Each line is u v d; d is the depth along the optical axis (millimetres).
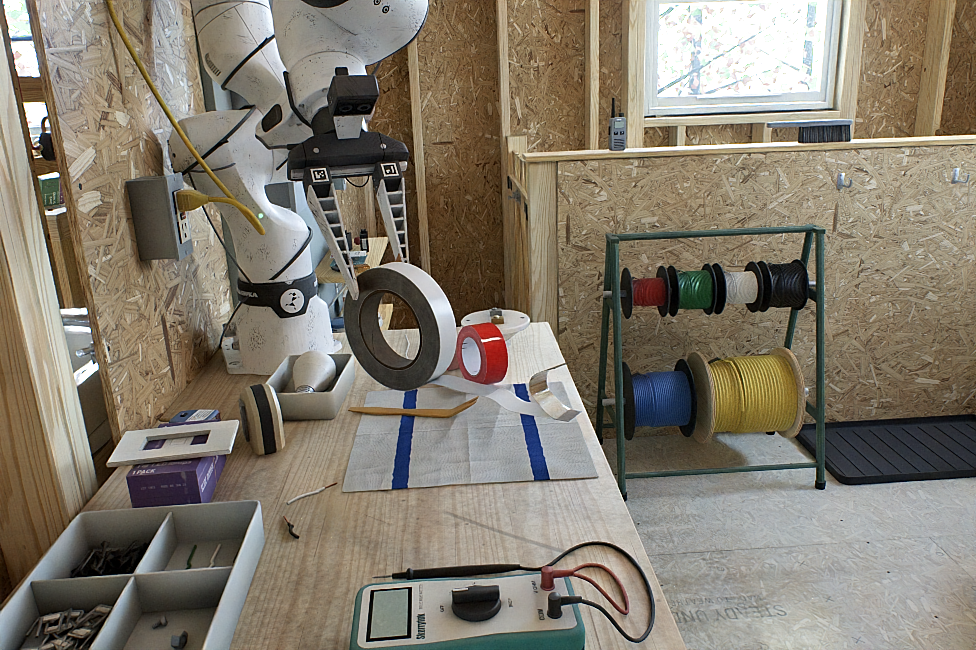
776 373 2428
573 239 2565
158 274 1042
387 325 2350
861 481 2416
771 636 1786
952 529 2166
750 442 2735
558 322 2665
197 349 1183
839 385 2773
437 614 556
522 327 1201
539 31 3479
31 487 777
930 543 2107
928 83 3557
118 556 688
